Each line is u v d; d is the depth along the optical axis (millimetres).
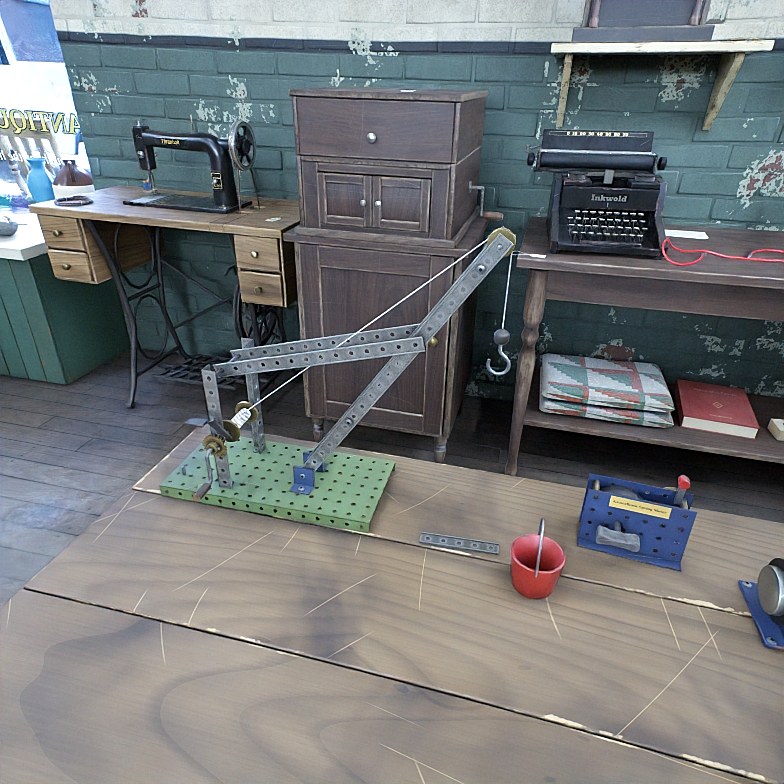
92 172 2351
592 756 384
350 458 646
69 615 473
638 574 522
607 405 1764
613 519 538
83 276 1987
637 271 1445
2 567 1524
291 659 439
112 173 2329
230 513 582
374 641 455
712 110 1680
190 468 624
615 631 469
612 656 449
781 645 458
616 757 384
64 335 2335
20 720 399
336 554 535
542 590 486
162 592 494
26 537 1619
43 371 2375
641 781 372
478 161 1770
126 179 2330
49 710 405
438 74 1868
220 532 558
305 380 1834
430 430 1775
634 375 1864
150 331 2650
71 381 2403
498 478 641
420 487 624
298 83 1992
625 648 455
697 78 1707
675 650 455
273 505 573
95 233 1936
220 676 427
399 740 389
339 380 1785
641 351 2111
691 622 479
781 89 1674
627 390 1782
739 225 1850
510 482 635
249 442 680
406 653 446
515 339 2213
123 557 528
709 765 384
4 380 2412
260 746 384
